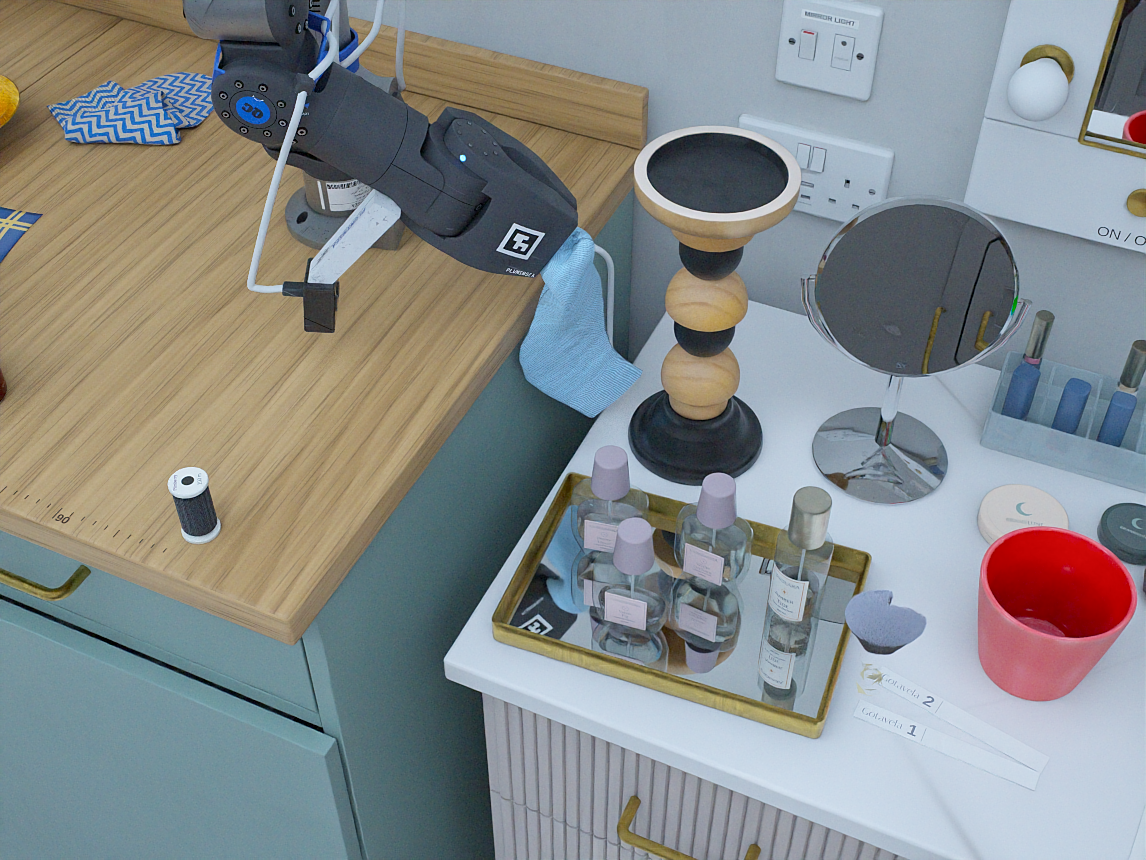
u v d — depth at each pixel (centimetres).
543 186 104.4
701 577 110.0
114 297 116.5
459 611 126.2
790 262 137.6
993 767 100.8
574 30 130.7
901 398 128.3
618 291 141.7
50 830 148.8
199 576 95.4
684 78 129.0
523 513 134.7
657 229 142.0
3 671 125.2
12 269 119.2
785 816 103.5
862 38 118.0
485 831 155.3
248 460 103.2
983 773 100.6
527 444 129.8
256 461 103.1
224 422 106.0
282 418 106.3
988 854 96.1
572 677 106.4
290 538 97.8
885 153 124.3
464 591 125.8
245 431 105.3
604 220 128.0
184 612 107.2
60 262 119.8
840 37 118.7
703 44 125.8
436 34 137.8
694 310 110.8
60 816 144.5
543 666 107.1
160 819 132.7
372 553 104.7
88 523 98.8
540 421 131.3
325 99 96.9
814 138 126.3
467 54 133.2
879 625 88.4
